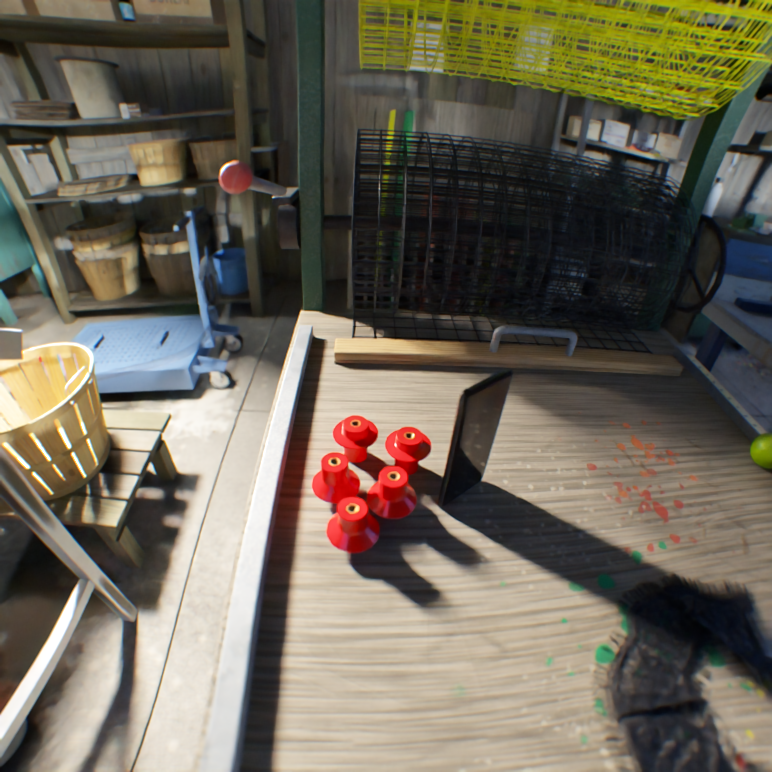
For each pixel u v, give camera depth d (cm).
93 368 100.9
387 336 73.7
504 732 26.5
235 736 23.7
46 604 98.0
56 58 153.7
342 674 30.2
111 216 236.4
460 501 45.8
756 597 35.1
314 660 30.9
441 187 69.4
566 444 54.0
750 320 81.8
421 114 216.6
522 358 66.9
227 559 120.2
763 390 220.4
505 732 26.5
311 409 56.9
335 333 73.6
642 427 57.7
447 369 66.5
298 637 32.5
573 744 25.6
